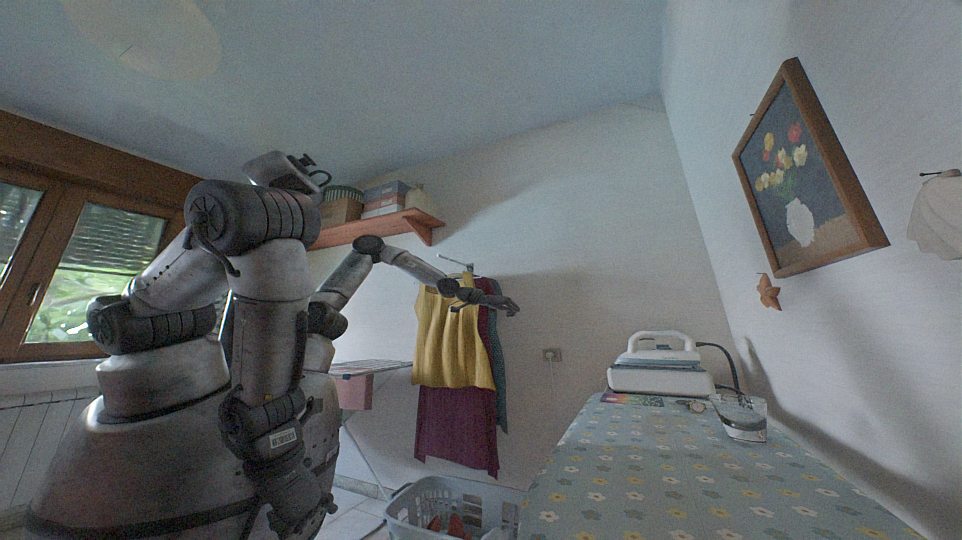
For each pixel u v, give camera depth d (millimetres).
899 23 341
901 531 317
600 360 1373
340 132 1920
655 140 1540
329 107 1704
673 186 1442
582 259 1536
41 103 1643
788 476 435
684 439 583
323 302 787
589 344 1412
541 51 1379
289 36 1292
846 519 337
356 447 1732
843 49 421
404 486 1387
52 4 1153
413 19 1229
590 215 1581
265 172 673
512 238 1748
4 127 1599
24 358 1617
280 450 367
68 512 377
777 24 551
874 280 446
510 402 1497
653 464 479
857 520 335
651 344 1304
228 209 274
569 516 350
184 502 389
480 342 1352
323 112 1742
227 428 339
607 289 1444
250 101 1651
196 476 402
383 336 1967
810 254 571
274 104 1676
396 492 1336
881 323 449
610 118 1685
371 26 1255
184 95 1603
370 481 1717
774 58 579
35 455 1479
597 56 1409
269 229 298
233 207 272
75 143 1805
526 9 1197
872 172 414
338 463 1848
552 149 1795
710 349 1211
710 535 315
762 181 696
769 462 480
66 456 413
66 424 1575
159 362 425
